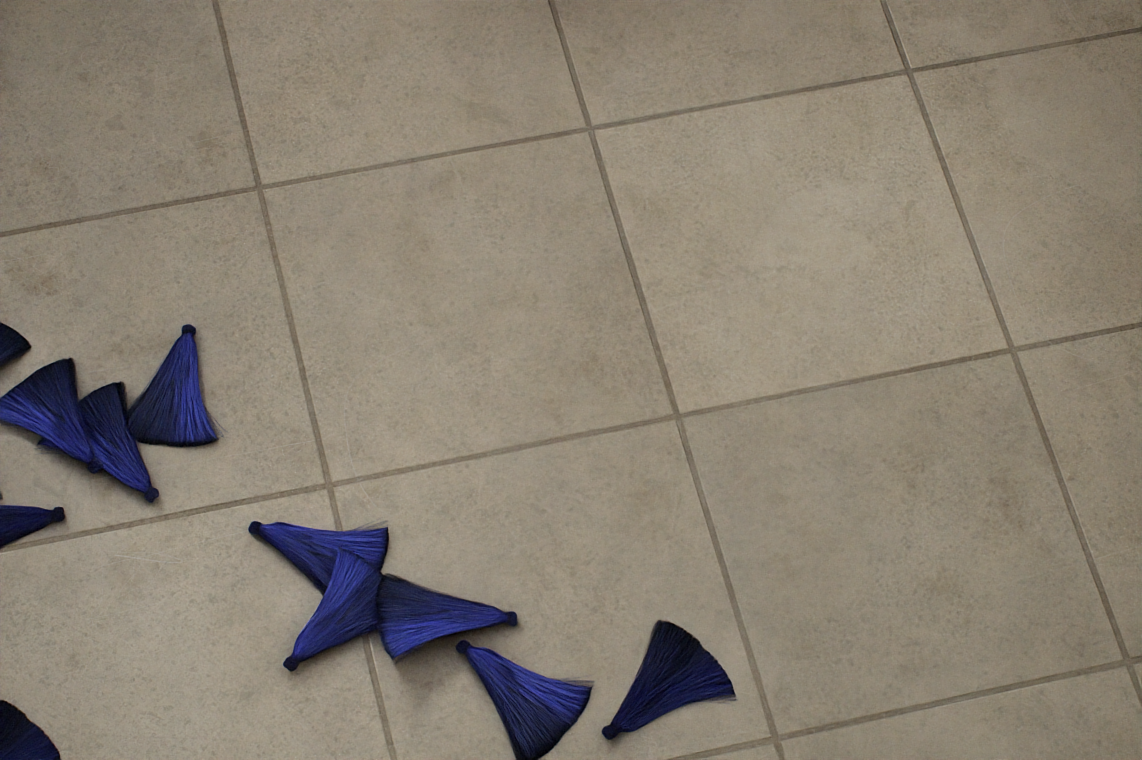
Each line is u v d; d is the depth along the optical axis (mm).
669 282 1649
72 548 1548
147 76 1700
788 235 1669
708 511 1579
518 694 1515
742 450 1599
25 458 1573
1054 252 1673
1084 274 1666
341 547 1549
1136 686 1541
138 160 1671
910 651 1544
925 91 1724
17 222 1646
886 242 1670
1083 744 1523
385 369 1612
